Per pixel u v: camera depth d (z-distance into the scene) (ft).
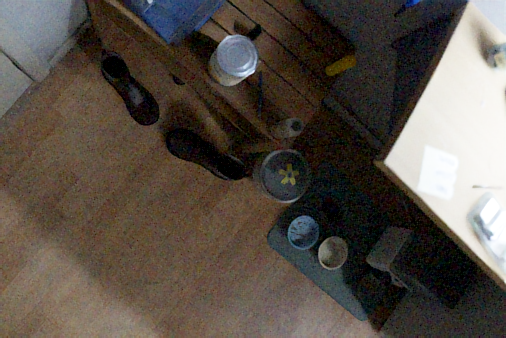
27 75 4.706
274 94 3.529
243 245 4.703
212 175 4.853
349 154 4.895
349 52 3.603
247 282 4.621
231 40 3.204
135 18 3.646
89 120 4.966
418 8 2.654
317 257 4.656
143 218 4.762
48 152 4.896
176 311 4.562
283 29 3.637
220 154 4.431
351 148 4.908
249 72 3.159
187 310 4.564
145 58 5.104
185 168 4.868
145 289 4.611
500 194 1.989
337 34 3.636
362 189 4.814
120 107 4.995
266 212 4.773
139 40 4.446
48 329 4.513
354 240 4.687
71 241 4.710
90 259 4.673
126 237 4.722
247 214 4.769
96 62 5.093
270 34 3.631
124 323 4.535
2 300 4.570
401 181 2.035
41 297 4.585
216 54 3.203
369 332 4.472
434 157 2.029
